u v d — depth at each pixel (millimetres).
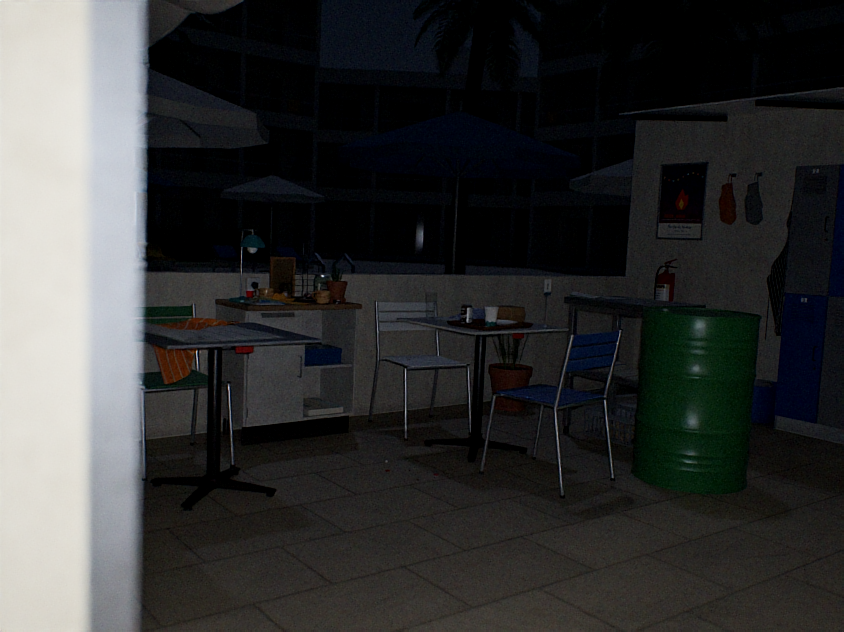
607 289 6917
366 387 5549
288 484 3963
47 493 705
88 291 721
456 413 5743
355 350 4964
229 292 4885
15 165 663
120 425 750
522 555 3199
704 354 4052
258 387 4582
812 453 5050
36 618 710
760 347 6256
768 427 5744
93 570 749
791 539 3513
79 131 689
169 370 4013
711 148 6550
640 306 4752
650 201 7033
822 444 5302
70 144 686
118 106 719
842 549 3421
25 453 691
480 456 4632
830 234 5337
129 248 738
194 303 4763
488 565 3086
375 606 2703
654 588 2945
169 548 3111
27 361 684
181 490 3801
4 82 652
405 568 3023
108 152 718
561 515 3690
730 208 6393
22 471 691
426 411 5765
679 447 4131
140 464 4183
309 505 3672
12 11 650
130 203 734
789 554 3337
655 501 3955
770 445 5210
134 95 727
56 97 676
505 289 6218
